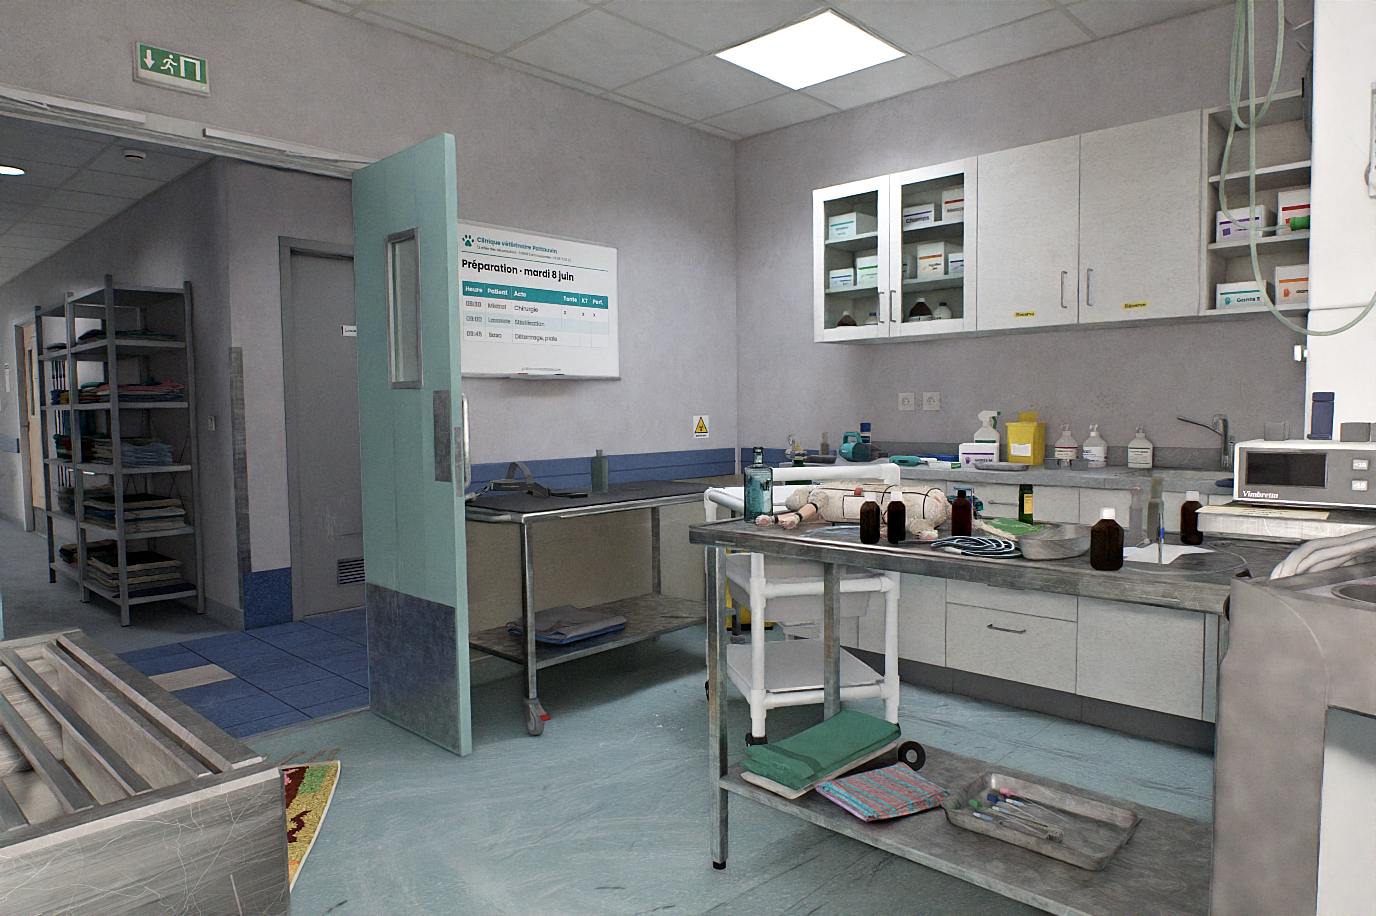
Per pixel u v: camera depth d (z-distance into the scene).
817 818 1.951
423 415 2.941
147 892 0.560
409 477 3.028
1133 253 3.113
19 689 0.985
